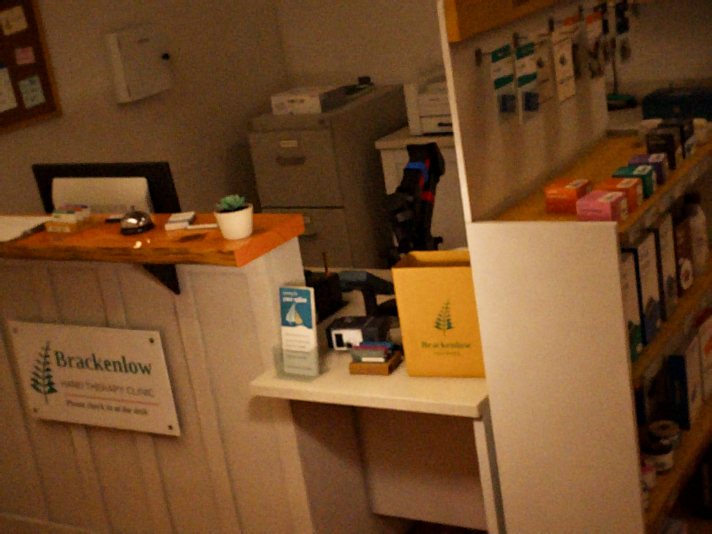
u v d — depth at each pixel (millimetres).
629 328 2354
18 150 3945
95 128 4248
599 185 2360
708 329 2888
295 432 2980
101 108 4272
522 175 2560
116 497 3429
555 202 2402
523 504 2513
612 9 4424
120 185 3373
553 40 2430
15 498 3677
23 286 3336
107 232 3041
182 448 3221
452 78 2273
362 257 4707
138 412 3221
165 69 4449
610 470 2378
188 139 4688
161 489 3303
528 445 2458
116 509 3447
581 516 2449
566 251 2270
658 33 4366
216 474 3172
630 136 2974
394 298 3228
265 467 3084
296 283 2971
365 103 4703
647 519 2412
